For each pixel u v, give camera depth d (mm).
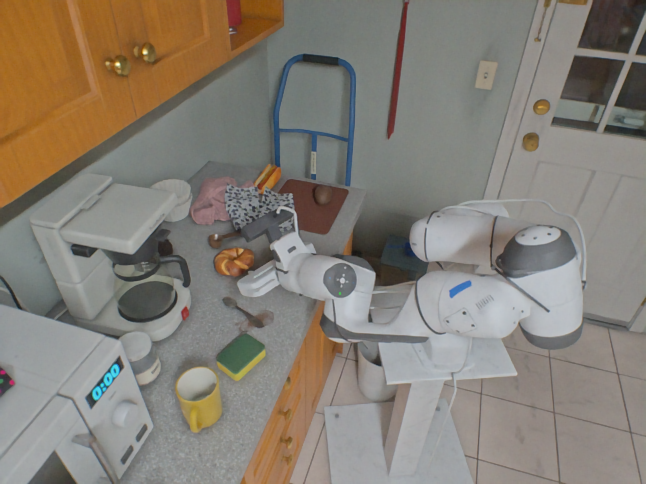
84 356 710
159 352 1056
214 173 1688
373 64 1967
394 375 1156
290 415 1218
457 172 2149
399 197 2319
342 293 897
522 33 1736
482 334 751
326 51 1992
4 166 596
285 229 1428
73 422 665
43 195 1056
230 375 1004
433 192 2247
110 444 766
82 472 708
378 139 2166
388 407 1967
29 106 617
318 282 894
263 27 1293
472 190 2180
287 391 1276
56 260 955
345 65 1854
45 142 650
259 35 1234
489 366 1187
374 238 2517
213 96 1700
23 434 609
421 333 837
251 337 1060
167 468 851
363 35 1909
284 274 972
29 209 1027
